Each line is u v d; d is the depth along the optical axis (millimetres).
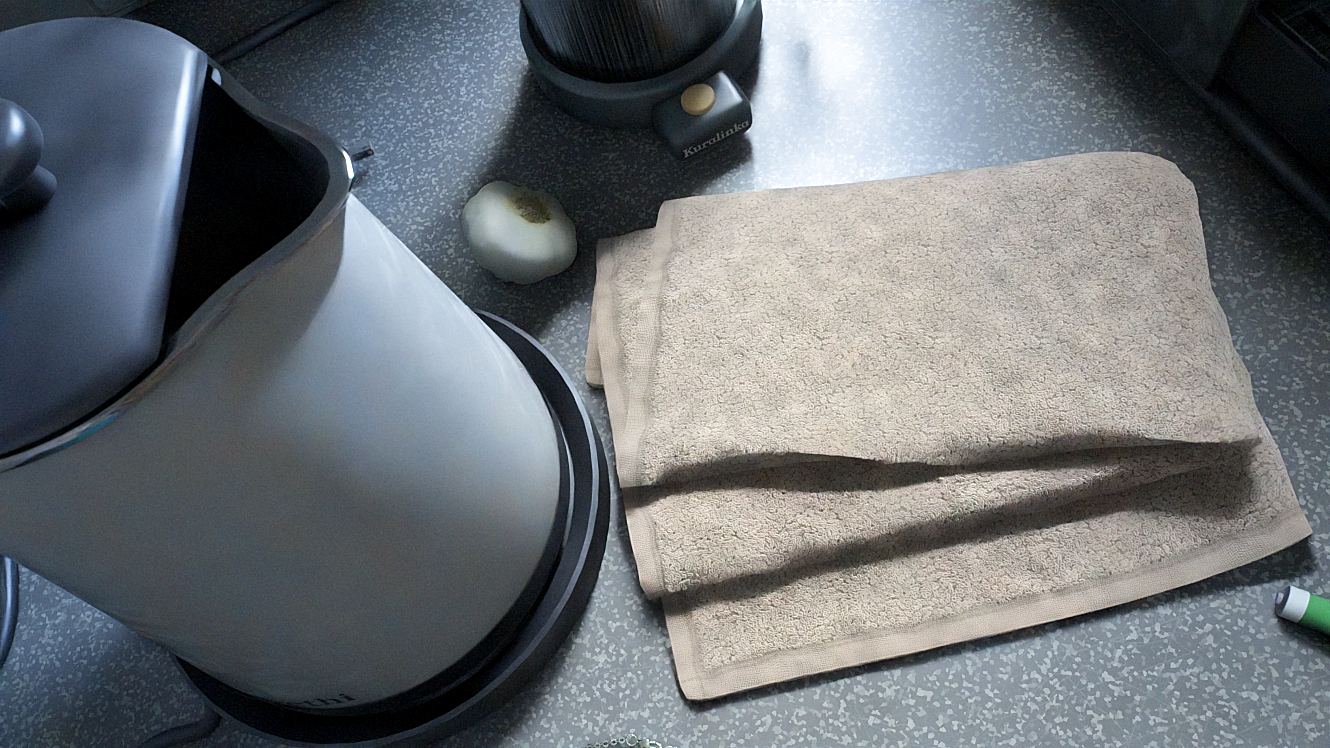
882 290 400
